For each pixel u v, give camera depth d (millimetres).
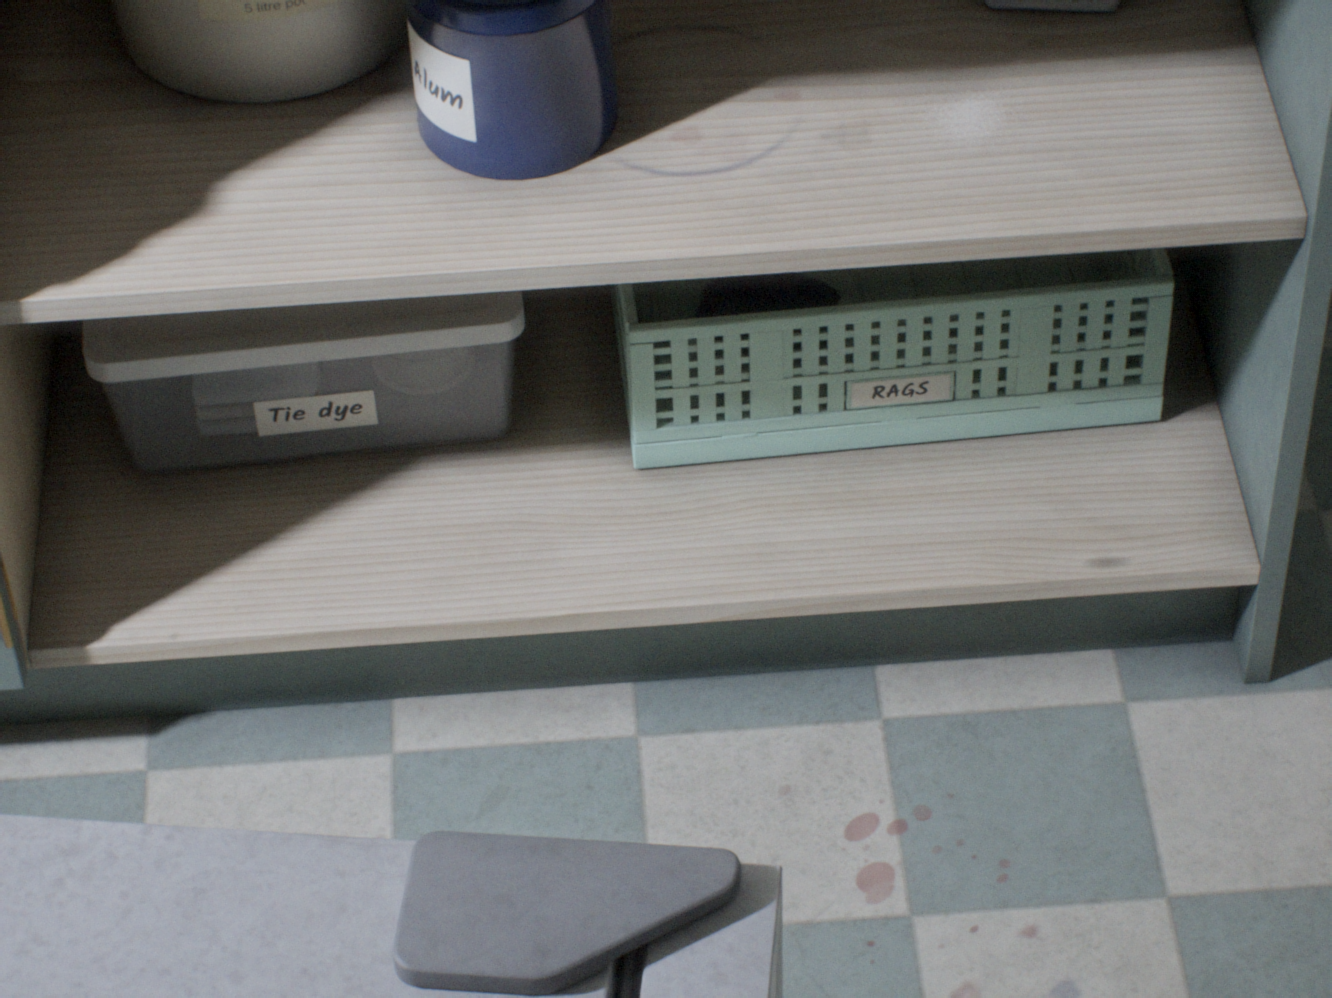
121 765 2199
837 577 2138
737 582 2137
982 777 2169
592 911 1025
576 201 1959
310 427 2197
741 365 2274
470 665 2213
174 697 2217
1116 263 2298
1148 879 2107
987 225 1932
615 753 2193
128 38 2043
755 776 2176
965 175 1965
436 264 1923
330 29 2001
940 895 2103
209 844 1061
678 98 2024
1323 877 2103
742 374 2157
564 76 1929
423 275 1918
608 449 2226
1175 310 2305
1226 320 2192
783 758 2186
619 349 2265
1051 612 2213
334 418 2193
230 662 2195
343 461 2226
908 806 2154
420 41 1931
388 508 2194
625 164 1981
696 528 2172
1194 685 2219
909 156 1978
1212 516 2165
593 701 2225
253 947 1031
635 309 2131
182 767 2196
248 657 2193
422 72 1950
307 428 2198
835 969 2065
